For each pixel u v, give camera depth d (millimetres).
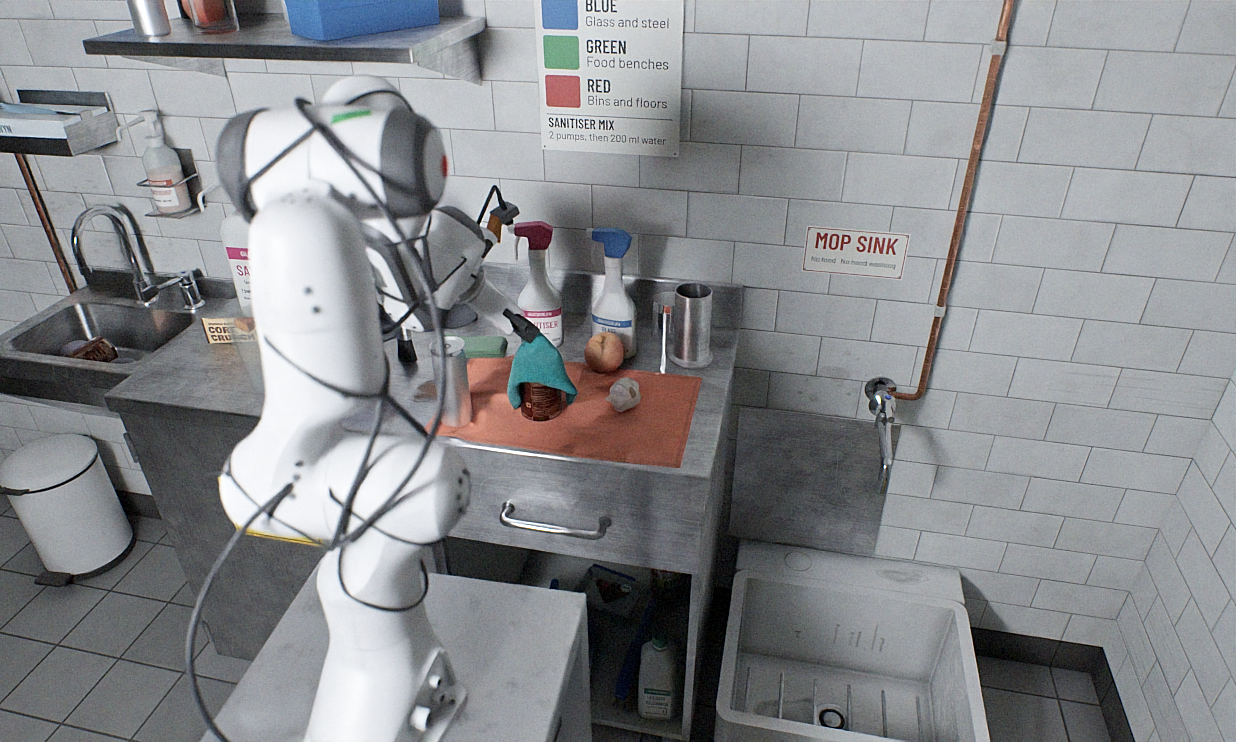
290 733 967
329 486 786
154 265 2026
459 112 1637
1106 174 1430
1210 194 1408
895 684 2003
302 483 785
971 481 1834
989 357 1665
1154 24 1294
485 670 1044
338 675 915
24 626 2210
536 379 1372
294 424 749
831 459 1877
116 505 2390
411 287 1054
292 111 745
